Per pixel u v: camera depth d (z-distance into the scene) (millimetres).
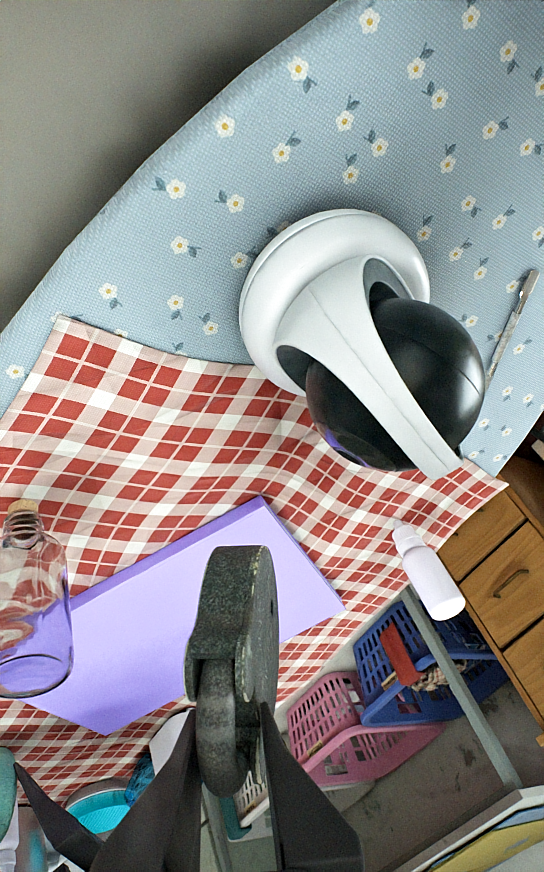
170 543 408
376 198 289
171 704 558
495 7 250
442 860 1628
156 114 291
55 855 719
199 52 280
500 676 2133
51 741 535
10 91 267
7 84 265
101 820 613
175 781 204
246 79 247
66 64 267
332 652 589
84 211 310
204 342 312
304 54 241
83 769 590
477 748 2234
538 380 415
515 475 1882
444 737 2347
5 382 293
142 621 438
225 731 214
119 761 602
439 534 506
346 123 262
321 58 242
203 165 255
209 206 267
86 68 270
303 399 357
